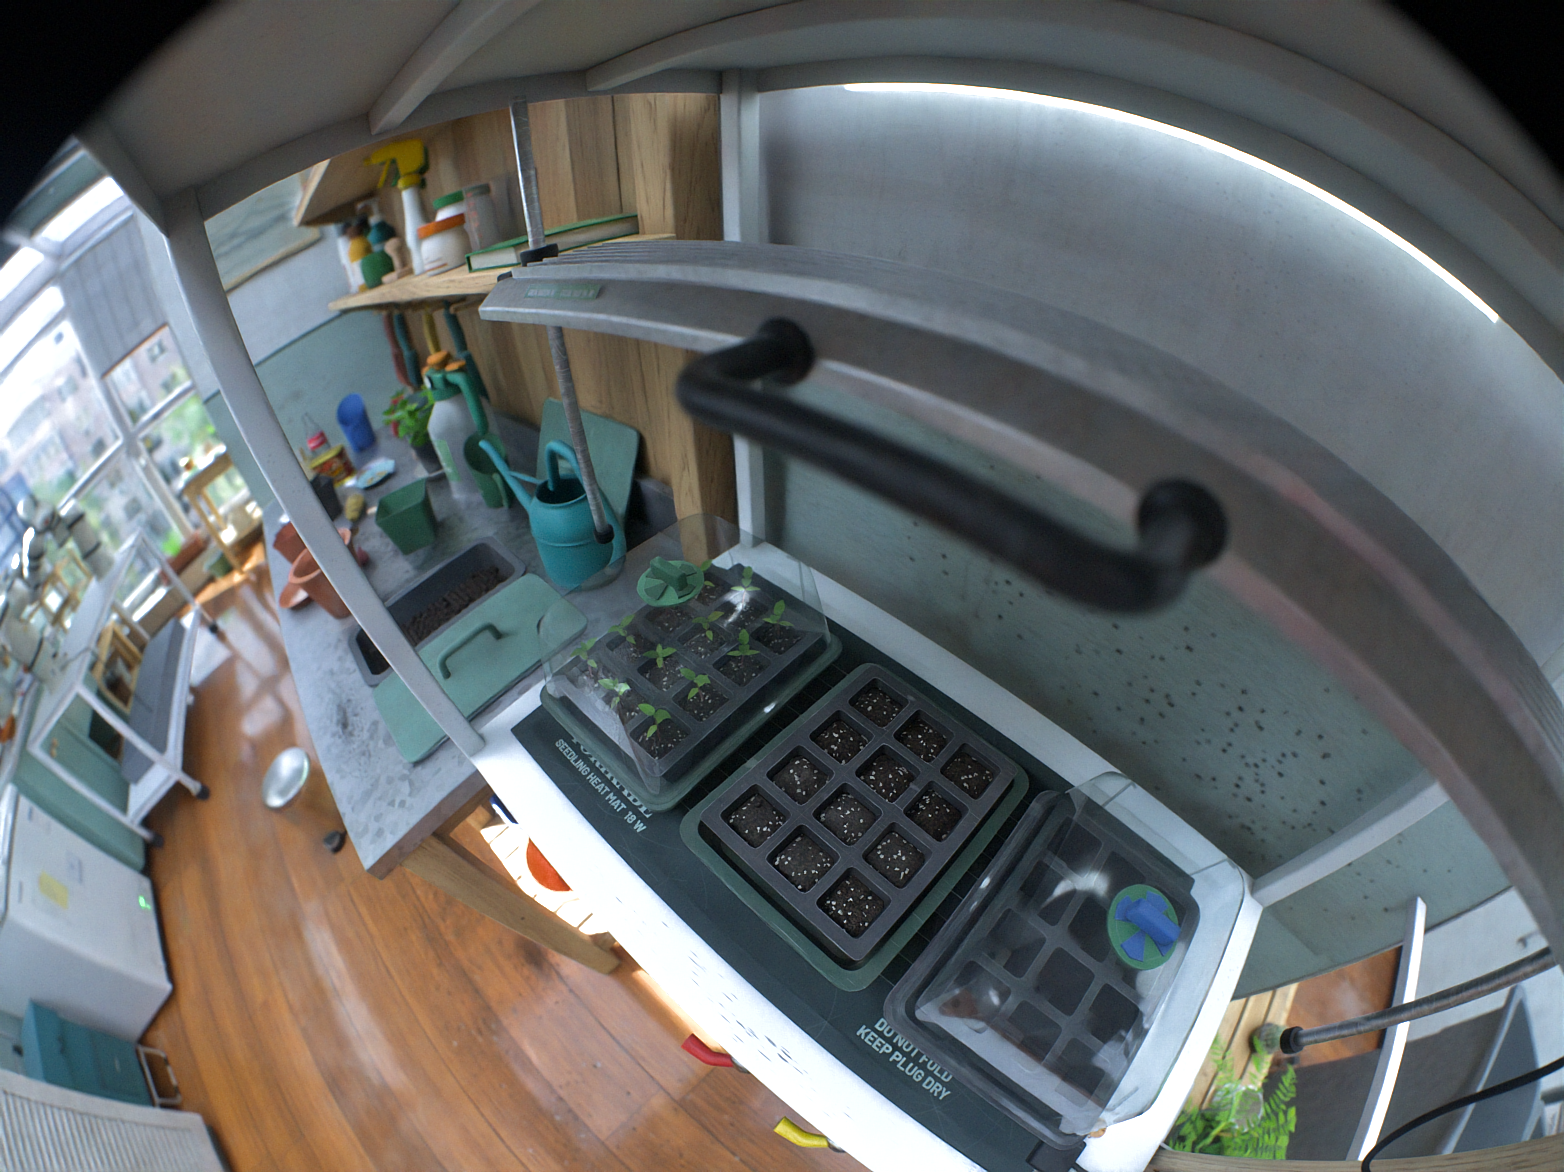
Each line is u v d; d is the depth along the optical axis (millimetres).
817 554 601
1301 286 135
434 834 528
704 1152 965
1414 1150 258
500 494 740
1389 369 125
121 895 842
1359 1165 115
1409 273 75
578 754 448
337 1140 836
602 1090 1025
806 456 92
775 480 561
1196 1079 655
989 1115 305
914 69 146
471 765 511
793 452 94
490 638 593
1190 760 414
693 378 101
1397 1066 190
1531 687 53
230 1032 911
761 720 429
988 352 104
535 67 109
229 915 1110
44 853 498
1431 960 867
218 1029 902
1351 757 281
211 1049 859
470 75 90
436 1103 953
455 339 648
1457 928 807
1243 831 406
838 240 306
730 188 273
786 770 394
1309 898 374
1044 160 176
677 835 413
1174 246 173
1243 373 200
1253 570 82
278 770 1108
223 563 2054
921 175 229
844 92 193
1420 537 78
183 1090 742
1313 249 113
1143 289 207
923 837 361
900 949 338
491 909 675
